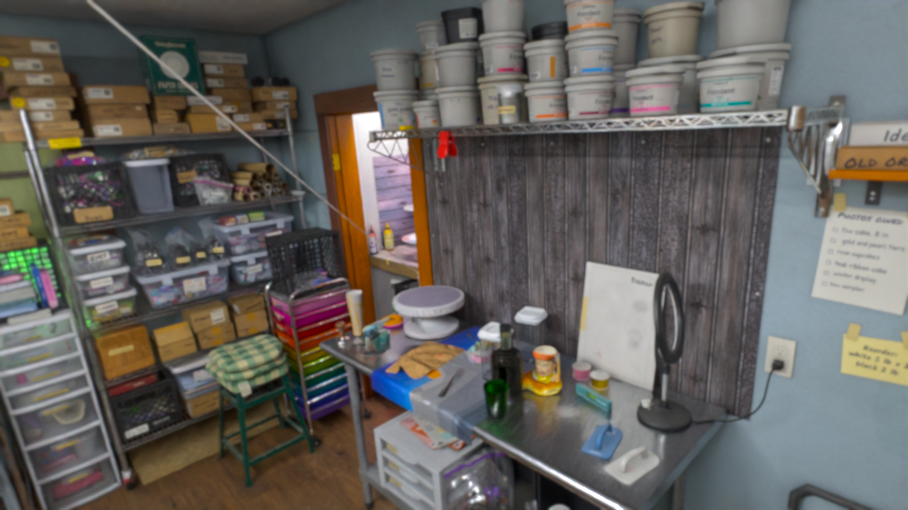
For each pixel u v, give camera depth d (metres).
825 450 1.408
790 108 0.972
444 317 2.268
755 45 1.145
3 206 2.259
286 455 2.877
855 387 1.320
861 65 1.162
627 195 1.658
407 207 3.330
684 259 1.567
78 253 2.387
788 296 1.384
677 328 1.525
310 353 2.861
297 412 2.810
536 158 1.891
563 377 1.804
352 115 3.011
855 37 1.158
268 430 3.132
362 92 2.569
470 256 2.288
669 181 1.544
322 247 3.058
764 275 1.412
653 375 1.672
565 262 1.904
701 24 1.383
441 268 2.460
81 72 2.633
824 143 1.180
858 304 1.270
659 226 1.601
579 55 1.286
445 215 2.348
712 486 1.685
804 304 1.361
